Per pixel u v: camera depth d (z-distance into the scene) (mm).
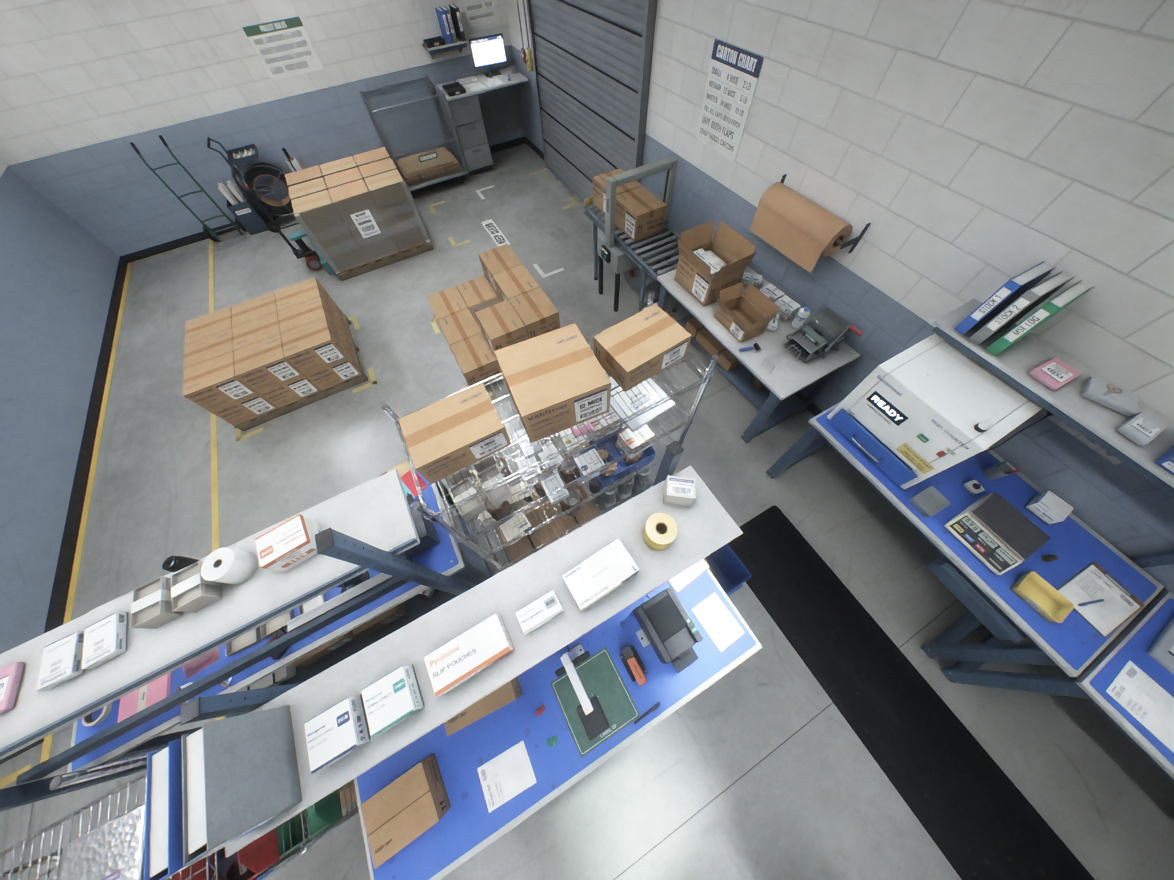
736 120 2732
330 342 3237
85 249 4427
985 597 1842
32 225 3908
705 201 3349
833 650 2402
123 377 3914
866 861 1925
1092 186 1488
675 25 2832
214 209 5018
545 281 4413
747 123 2673
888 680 2308
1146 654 1620
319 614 1569
